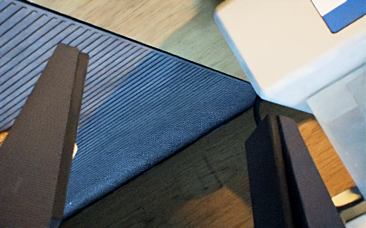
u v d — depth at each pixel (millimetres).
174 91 471
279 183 91
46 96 81
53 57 88
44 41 293
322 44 302
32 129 75
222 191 665
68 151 78
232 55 456
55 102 80
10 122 365
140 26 328
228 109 619
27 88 334
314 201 89
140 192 704
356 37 297
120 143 538
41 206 66
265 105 651
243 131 659
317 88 355
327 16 302
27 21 268
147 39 349
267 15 315
